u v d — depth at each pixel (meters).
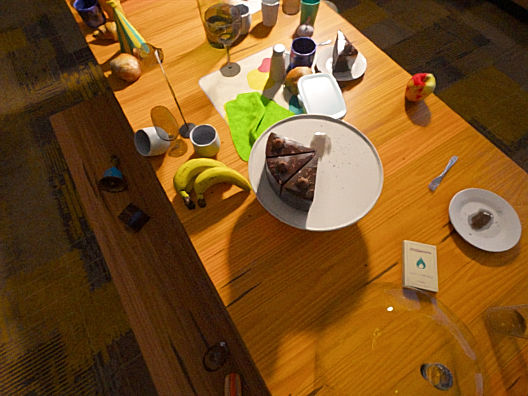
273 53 0.802
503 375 0.542
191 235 0.677
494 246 0.632
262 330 0.586
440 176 0.720
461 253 0.644
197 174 0.707
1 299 1.330
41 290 1.343
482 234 0.655
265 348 0.572
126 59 0.860
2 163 1.657
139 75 0.896
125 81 0.887
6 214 1.516
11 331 1.269
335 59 0.858
